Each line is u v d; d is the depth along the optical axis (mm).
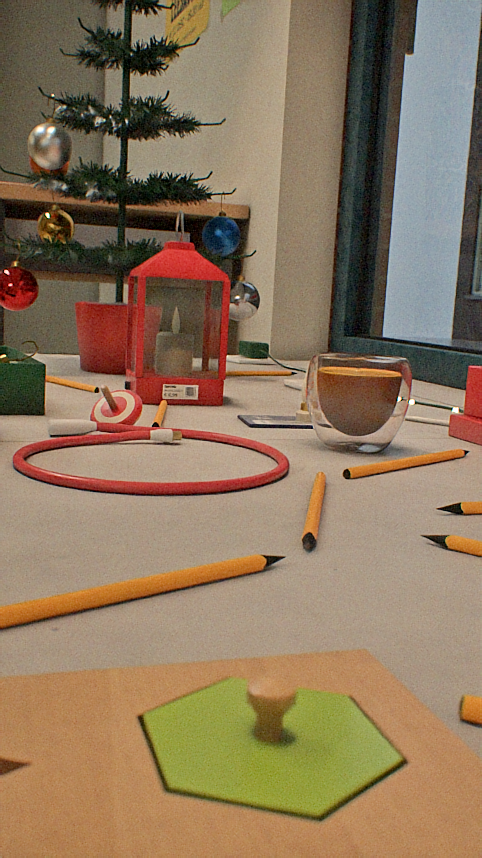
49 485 542
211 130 2018
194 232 1967
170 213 1730
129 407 755
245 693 253
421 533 477
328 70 1621
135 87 2760
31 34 3127
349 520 497
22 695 247
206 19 2047
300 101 1613
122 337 1230
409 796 207
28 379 817
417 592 379
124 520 470
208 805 199
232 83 1877
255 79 1745
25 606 320
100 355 1238
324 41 1609
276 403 1015
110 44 1165
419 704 254
